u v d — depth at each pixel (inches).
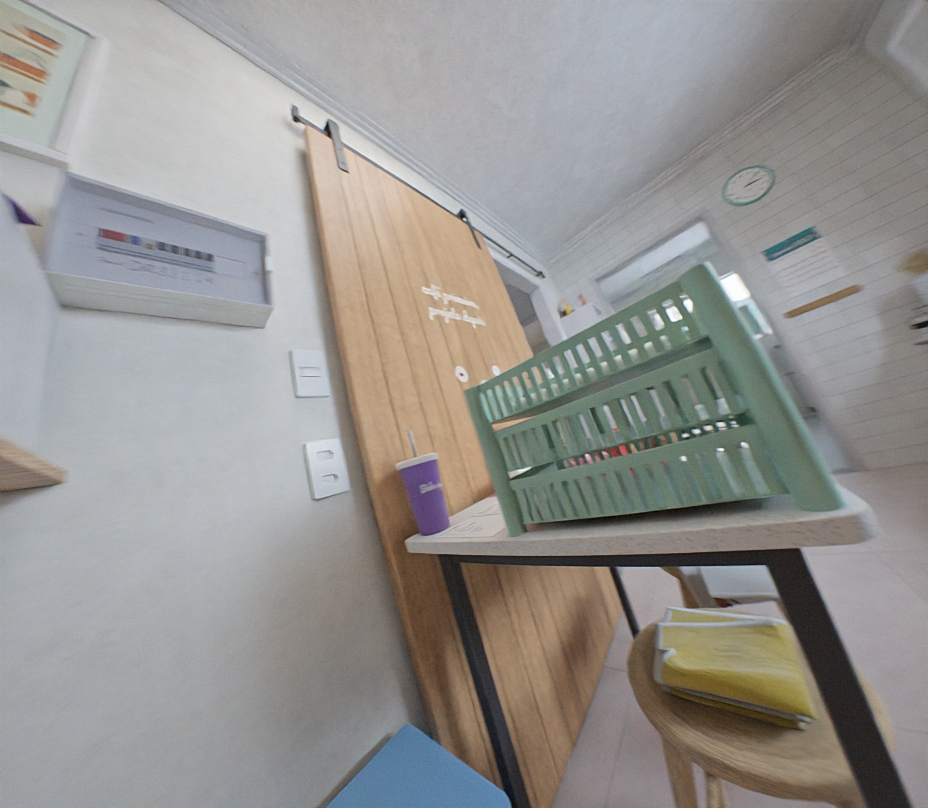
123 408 15.44
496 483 15.20
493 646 24.13
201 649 13.89
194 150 24.72
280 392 22.68
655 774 21.59
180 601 14.11
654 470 10.43
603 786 22.01
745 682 11.46
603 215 94.42
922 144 48.70
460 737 18.88
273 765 13.76
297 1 33.03
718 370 9.02
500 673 23.46
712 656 13.93
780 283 66.27
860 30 50.73
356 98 45.61
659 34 46.88
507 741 17.19
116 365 15.87
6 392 9.47
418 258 40.90
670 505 10.05
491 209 79.31
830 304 60.14
